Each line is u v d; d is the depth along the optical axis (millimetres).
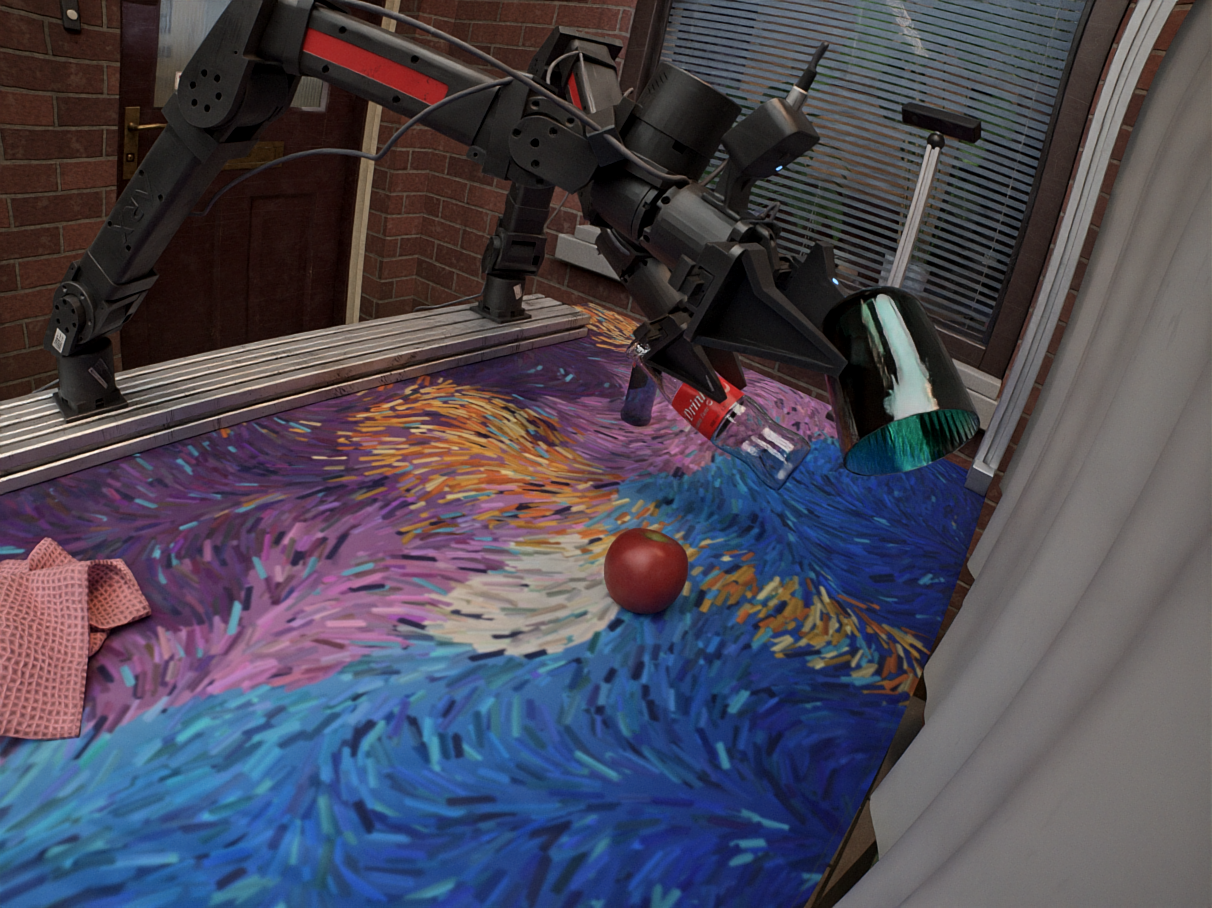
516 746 415
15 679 313
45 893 252
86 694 350
